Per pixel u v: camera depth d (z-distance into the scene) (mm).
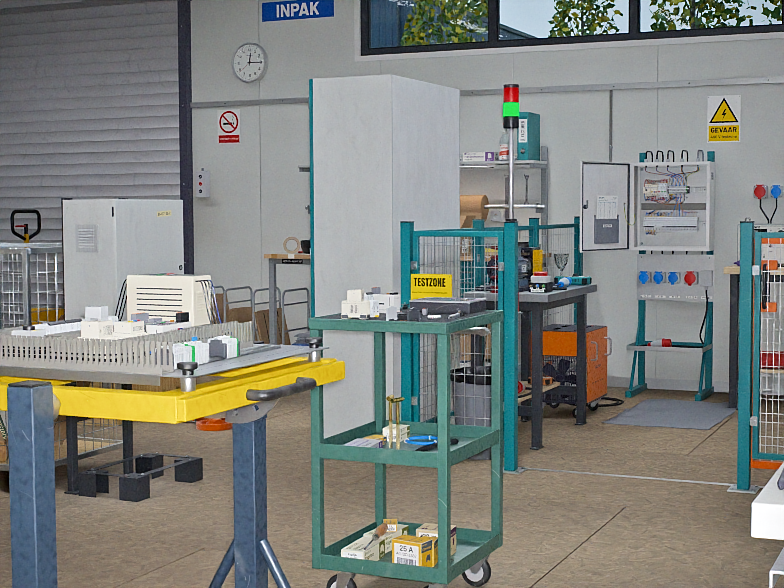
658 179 8431
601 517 5088
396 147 6349
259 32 9745
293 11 9613
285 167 9723
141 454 5892
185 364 2384
